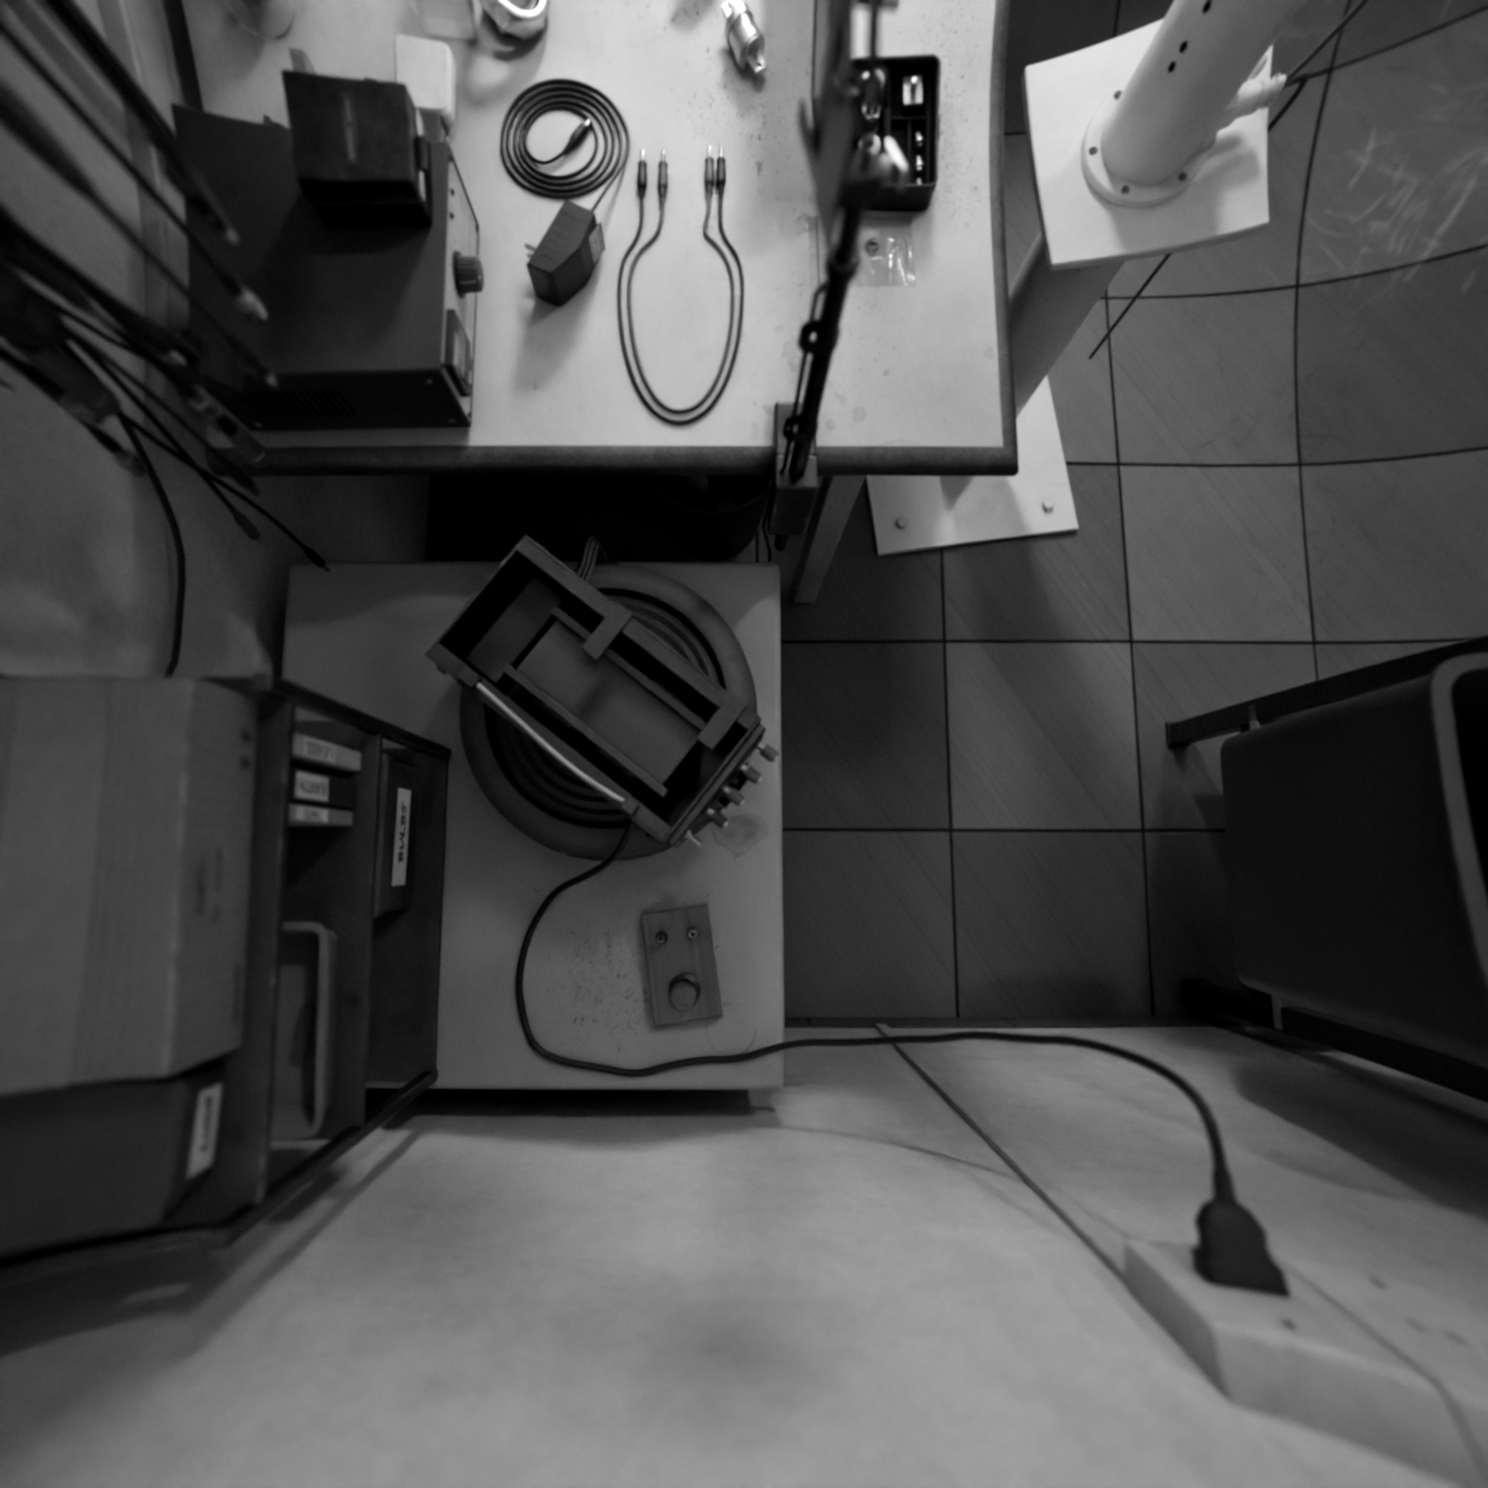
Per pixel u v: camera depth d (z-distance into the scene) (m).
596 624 0.837
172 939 0.459
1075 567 1.540
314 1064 0.665
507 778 0.828
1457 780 0.647
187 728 0.475
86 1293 0.569
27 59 0.413
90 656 0.673
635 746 0.755
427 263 0.690
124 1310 0.542
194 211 0.694
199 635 0.816
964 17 0.830
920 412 0.780
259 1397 0.449
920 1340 0.478
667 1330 0.487
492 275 0.797
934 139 0.781
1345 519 1.552
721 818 0.747
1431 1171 0.803
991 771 1.492
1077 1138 0.823
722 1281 0.544
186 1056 0.468
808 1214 0.649
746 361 0.786
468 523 1.549
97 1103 0.473
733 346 0.788
